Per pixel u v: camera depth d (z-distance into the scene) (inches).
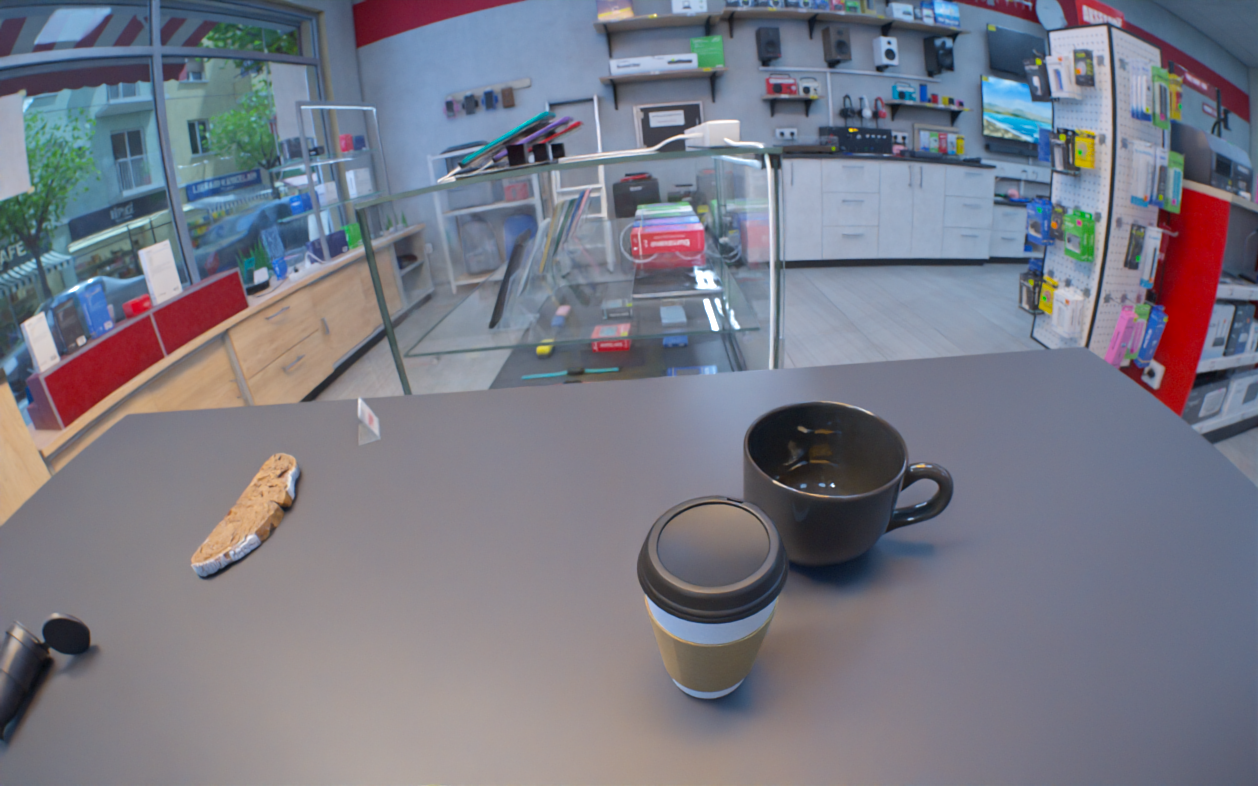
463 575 12.93
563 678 9.81
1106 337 41.51
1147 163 28.30
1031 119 117.63
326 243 97.28
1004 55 109.44
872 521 10.05
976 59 115.48
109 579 11.53
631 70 121.69
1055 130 39.89
